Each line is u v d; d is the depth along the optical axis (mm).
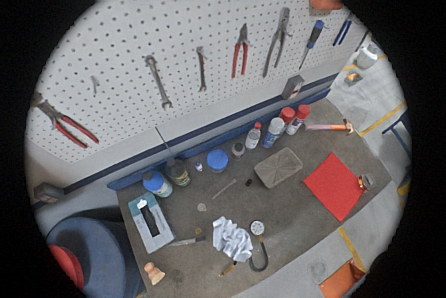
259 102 830
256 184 867
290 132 974
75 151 512
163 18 326
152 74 423
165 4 304
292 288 1373
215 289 675
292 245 746
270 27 464
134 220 720
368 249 1473
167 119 608
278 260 721
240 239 750
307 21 496
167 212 810
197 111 668
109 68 360
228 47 466
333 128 984
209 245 751
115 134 545
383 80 2512
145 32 334
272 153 939
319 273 1415
